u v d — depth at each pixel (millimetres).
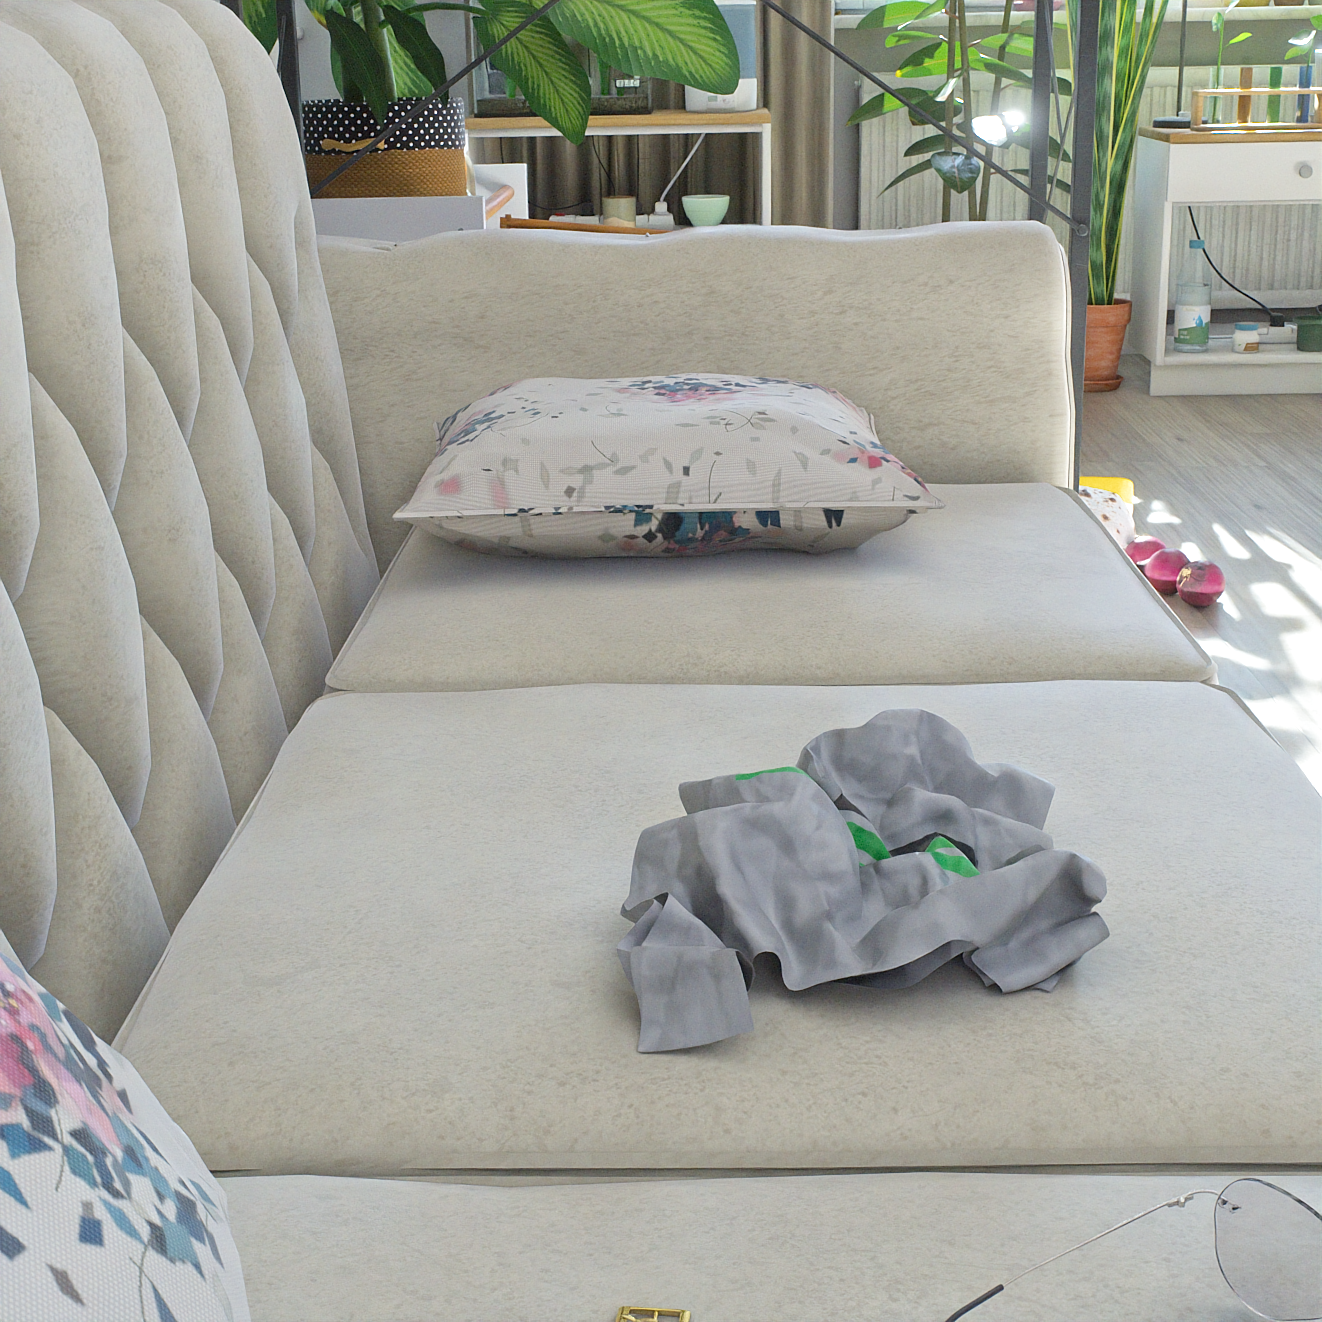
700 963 849
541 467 1555
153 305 1314
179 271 1344
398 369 1972
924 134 5134
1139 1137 799
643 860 935
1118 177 4719
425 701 1322
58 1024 507
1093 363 4832
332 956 947
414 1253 714
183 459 1297
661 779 1156
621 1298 683
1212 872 1007
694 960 851
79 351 1147
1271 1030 865
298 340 1760
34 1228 419
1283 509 3662
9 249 1029
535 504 1541
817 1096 821
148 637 1234
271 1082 835
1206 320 4749
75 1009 1046
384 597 1592
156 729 1221
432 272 1977
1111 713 1256
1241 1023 869
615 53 2691
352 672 1406
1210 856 1030
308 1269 702
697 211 4747
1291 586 3167
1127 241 5204
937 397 1944
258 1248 714
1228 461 4067
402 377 1969
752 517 1552
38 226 1106
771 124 4954
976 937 867
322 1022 882
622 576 1585
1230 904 974
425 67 2534
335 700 1333
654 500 1546
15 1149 434
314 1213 739
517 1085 835
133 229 1289
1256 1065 837
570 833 1087
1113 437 4323
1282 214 5170
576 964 920
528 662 1401
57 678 1091
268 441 1597
